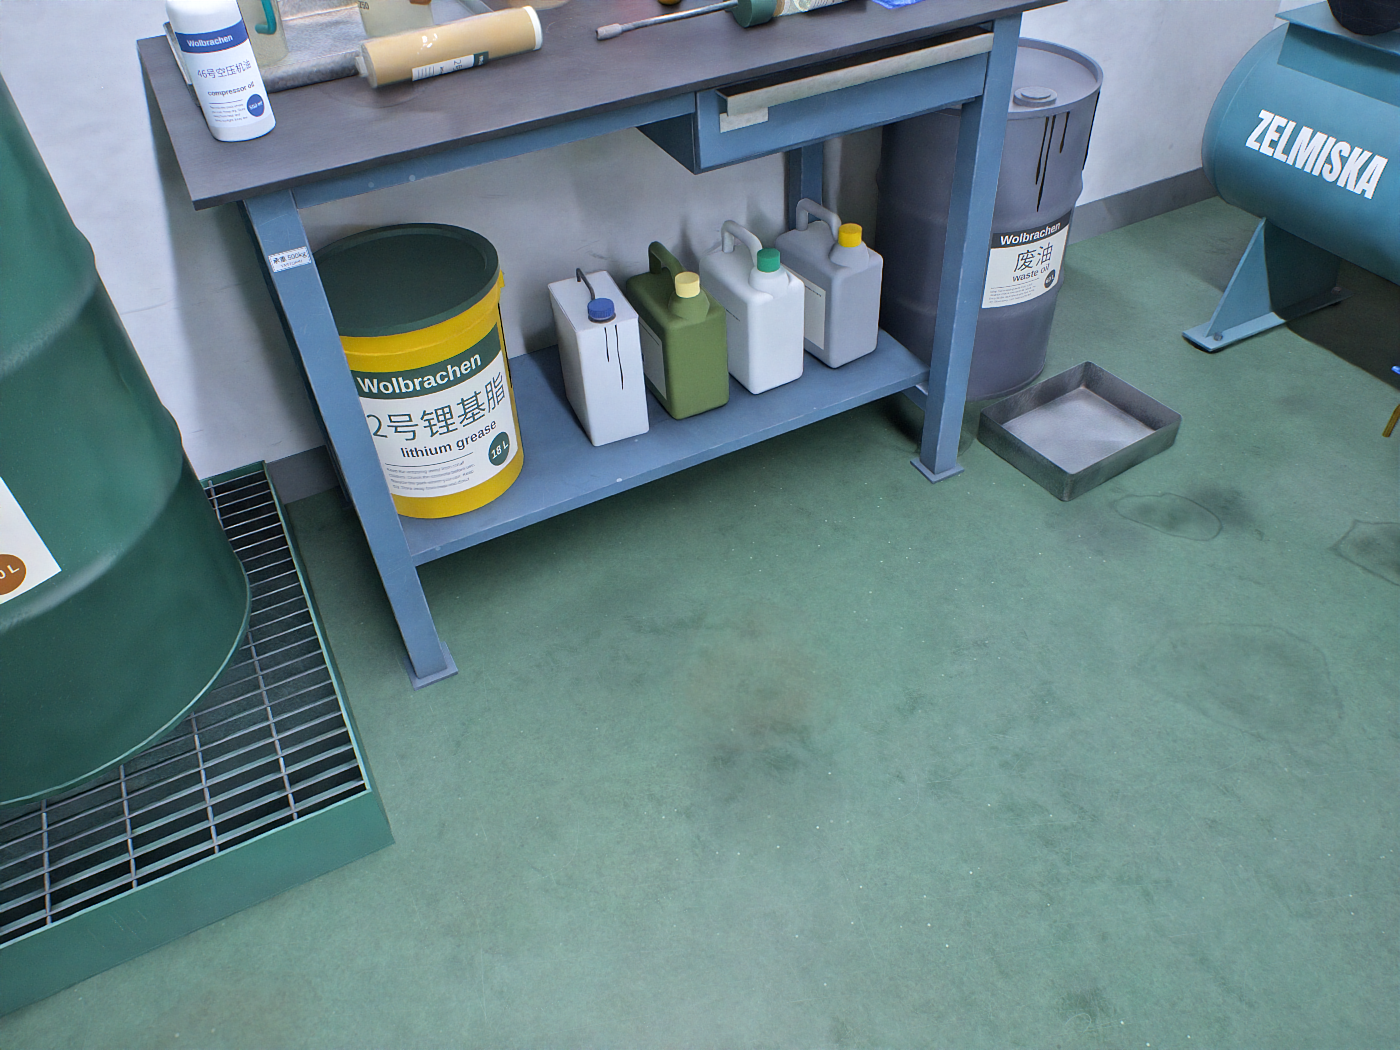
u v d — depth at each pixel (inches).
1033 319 82.21
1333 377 85.82
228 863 53.25
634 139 76.07
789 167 82.31
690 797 59.70
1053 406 84.53
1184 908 53.50
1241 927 52.63
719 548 74.55
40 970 51.63
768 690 65.04
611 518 77.45
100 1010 52.35
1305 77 76.29
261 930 55.05
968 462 80.17
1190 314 93.69
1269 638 66.13
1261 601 68.43
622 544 75.34
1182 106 99.97
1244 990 50.37
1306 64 76.05
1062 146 72.41
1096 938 52.58
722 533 75.68
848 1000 50.93
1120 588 69.87
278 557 69.56
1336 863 54.88
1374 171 72.14
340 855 56.90
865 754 61.25
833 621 68.96
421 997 52.05
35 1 55.62
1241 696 62.97
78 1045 51.14
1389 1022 48.98
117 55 58.71
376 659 68.47
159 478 55.02
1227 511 74.81
